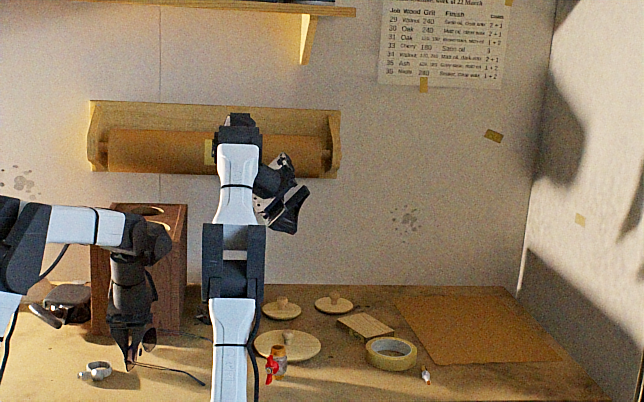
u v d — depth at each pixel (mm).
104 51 1591
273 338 1455
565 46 1635
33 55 1576
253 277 1050
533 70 1717
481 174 1772
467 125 1734
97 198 1676
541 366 1434
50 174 1649
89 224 1130
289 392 1280
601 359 1446
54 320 1425
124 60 1601
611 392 1406
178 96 1636
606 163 1446
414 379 1352
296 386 1302
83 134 1634
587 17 1537
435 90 1702
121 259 1245
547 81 1722
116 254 1250
